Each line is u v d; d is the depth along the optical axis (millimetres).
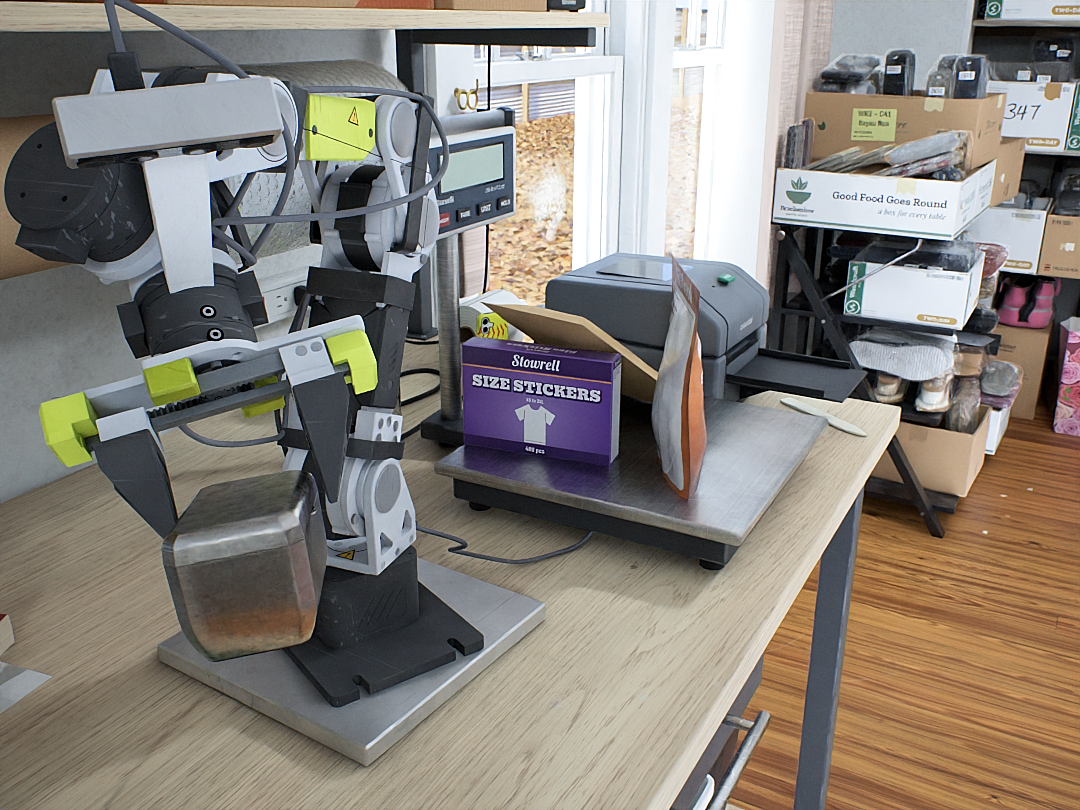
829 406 1337
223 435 1233
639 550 972
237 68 477
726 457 1042
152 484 489
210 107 442
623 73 2342
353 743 688
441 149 1030
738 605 882
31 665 795
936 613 2494
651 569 938
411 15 991
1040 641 2386
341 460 511
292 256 1411
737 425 1125
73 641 826
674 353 937
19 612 866
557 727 729
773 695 2187
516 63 1931
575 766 691
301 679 752
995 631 2423
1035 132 3388
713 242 2755
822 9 2953
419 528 819
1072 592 2591
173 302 527
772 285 3024
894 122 2804
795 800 1533
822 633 1427
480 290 1761
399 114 699
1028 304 3681
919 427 2945
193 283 529
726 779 807
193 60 1206
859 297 2830
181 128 437
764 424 1128
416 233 742
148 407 541
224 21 791
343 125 651
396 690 741
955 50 3483
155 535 995
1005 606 2527
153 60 1157
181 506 1054
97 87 550
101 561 947
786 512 1049
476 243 1717
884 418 1298
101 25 698
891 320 2808
